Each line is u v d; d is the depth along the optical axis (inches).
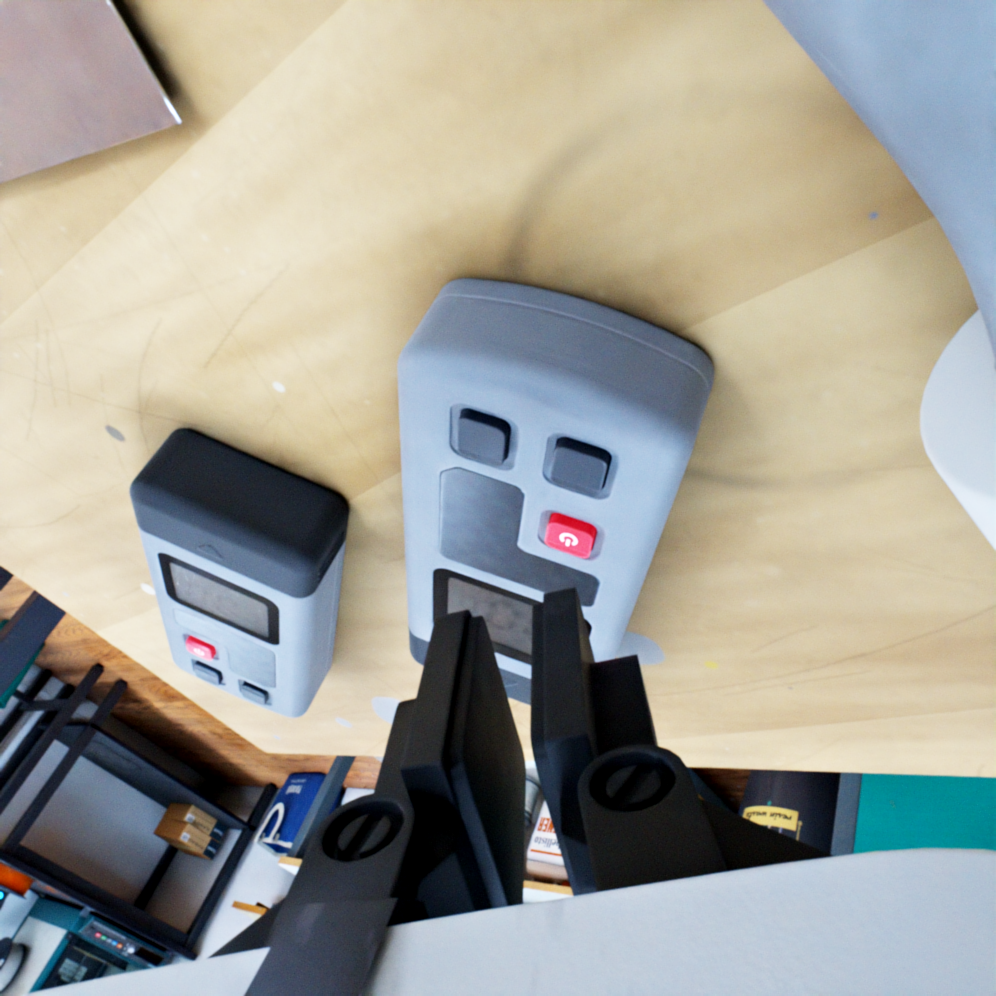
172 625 11.32
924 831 62.00
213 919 145.62
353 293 7.02
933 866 2.25
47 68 6.13
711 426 6.73
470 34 5.08
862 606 7.72
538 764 4.02
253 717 16.45
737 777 89.45
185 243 7.28
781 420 6.44
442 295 6.33
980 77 3.08
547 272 6.18
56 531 12.99
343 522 9.37
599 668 4.94
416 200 6.11
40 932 135.86
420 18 5.11
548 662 4.53
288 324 7.59
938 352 5.56
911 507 6.63
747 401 6.42
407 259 6.55
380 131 5.79
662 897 2.36
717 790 93.49
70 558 13.61
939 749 9.00
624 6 4.67
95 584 14.09
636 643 9.54
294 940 2.49
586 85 5.07
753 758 10.60
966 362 4.68
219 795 169.74
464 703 4.46
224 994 2.42
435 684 4.61
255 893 143.56
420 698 4.52
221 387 8.67
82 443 10.60
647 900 2.36
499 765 4.86
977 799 61.31
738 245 5.49
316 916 2.57
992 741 8.56
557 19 4.84
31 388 10.02
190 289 7.70
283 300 7.38
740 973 2.09
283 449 9.12
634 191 5.47
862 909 2.18
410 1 5.06
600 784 3.82
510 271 6.29
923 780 64.48
